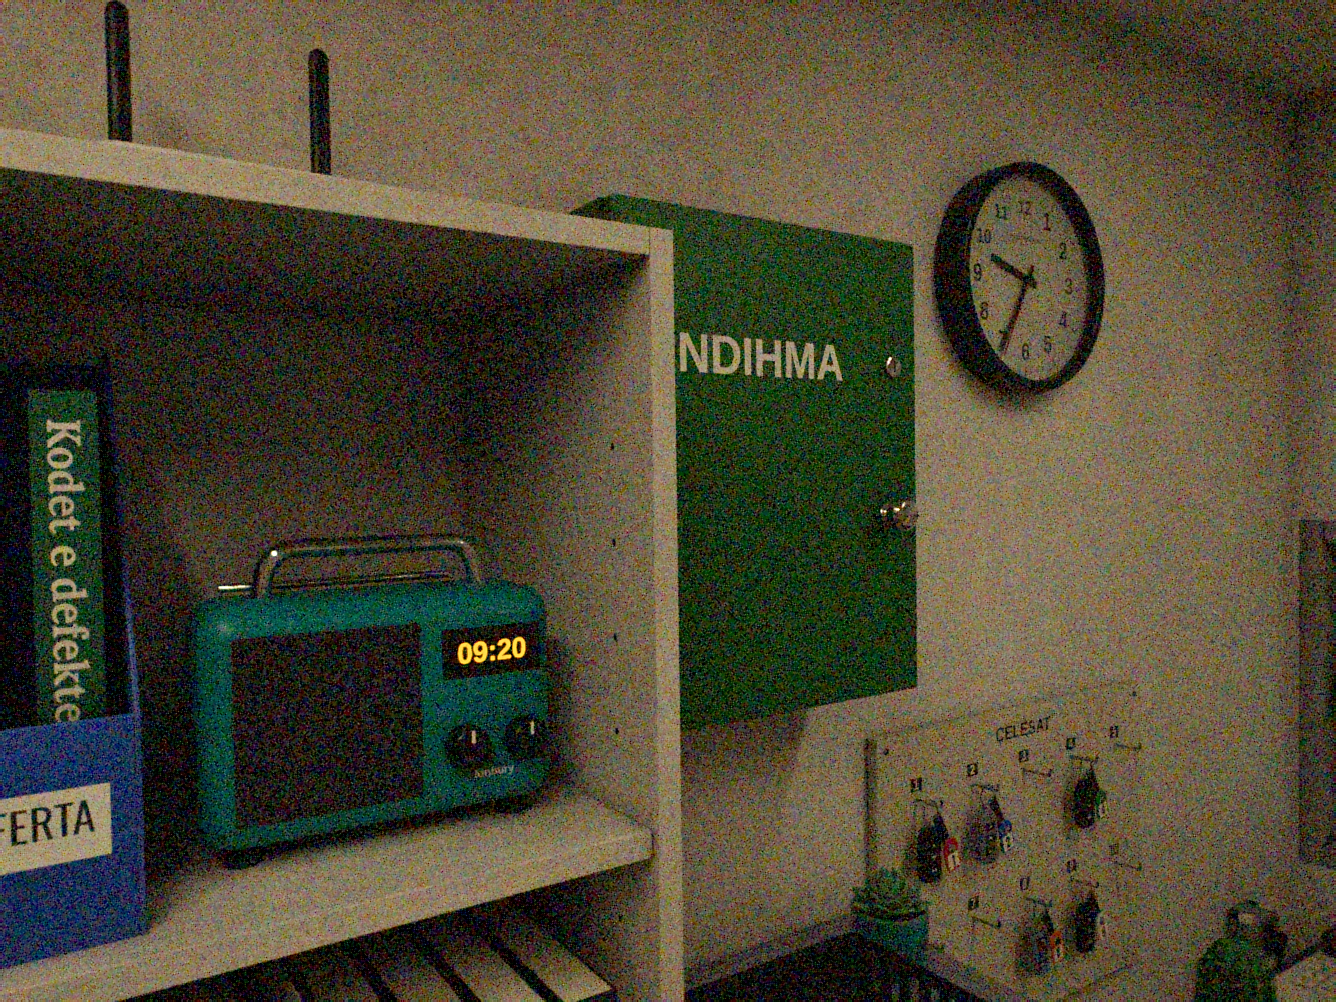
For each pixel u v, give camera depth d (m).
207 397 0.753
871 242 0.961
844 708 1.155
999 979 1.291
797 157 1.105
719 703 0.864
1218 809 1.630
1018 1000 0.960
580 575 0.694
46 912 0.462
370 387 0.822
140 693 0.730
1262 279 1.690
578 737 0.703
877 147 1.175
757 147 1.073
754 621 0.885
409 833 0.620
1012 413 1.321
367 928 0.520
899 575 0.988
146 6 0.745
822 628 0.931
